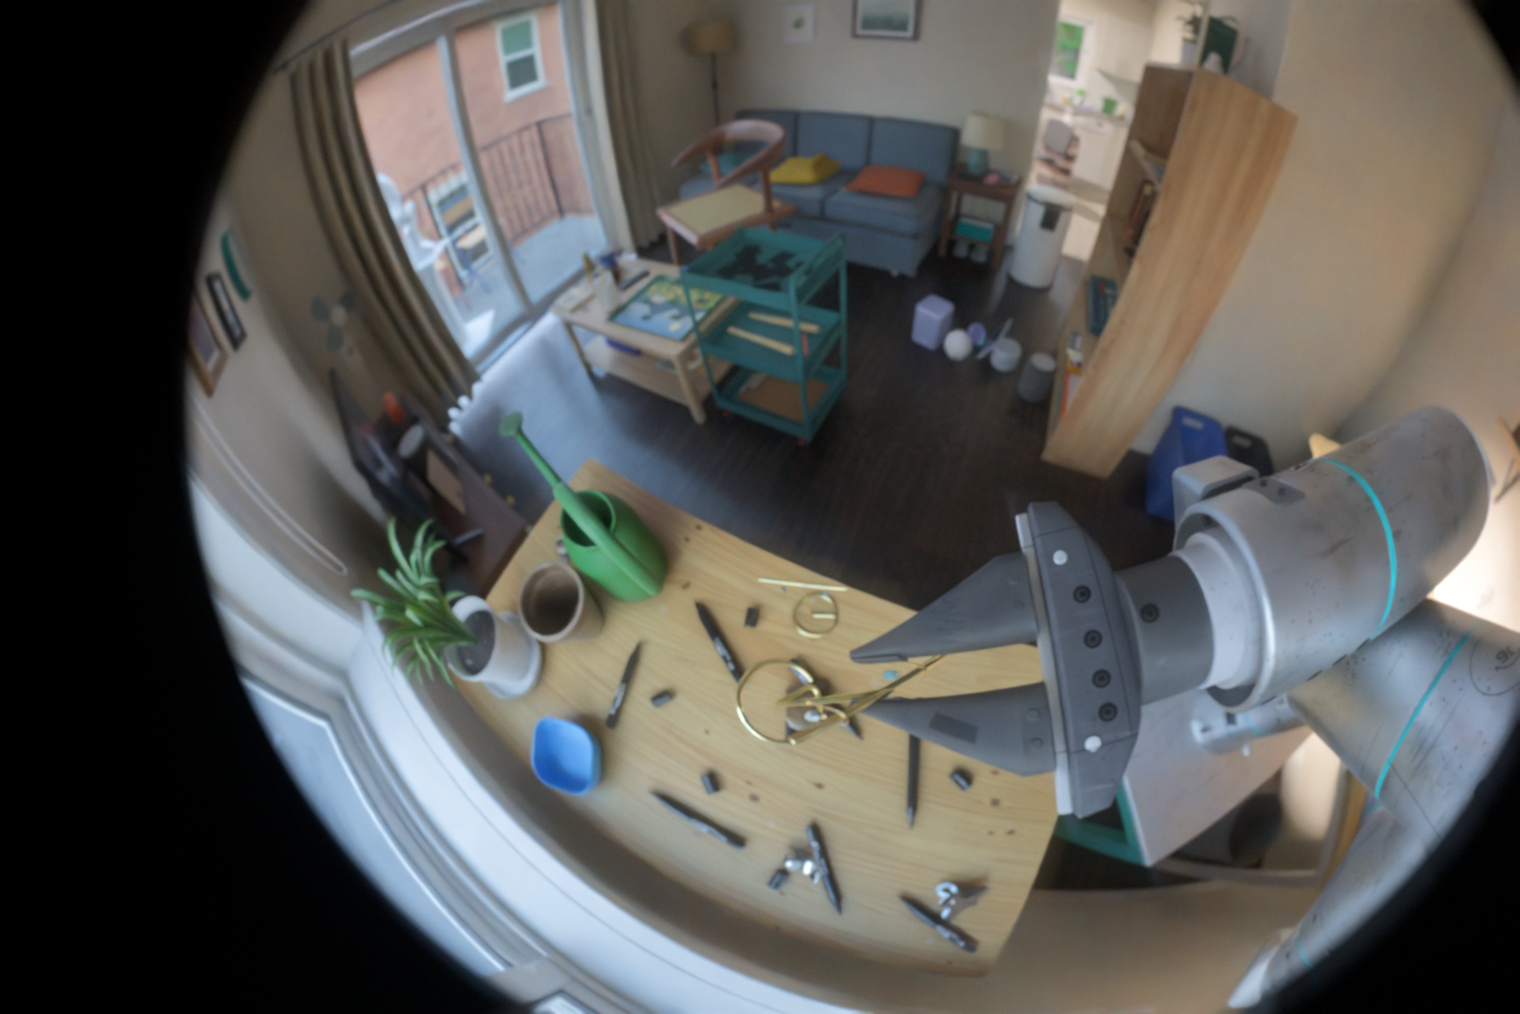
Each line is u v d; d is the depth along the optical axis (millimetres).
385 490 453
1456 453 74
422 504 659
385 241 912
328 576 240
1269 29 611
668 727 406
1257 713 359
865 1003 137
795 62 2510
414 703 234
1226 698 122
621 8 1534
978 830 345
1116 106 3634
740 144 2910
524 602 401
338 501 448
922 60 2282
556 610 454
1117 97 3797
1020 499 1596
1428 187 481
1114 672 128
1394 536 81
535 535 553
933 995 169
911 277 2594
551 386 1827
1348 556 89
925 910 261
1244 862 415
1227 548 127
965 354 2054
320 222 533
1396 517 83
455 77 993
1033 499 1598
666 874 259
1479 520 57
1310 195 806
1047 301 2534
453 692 386
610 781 333
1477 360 437
